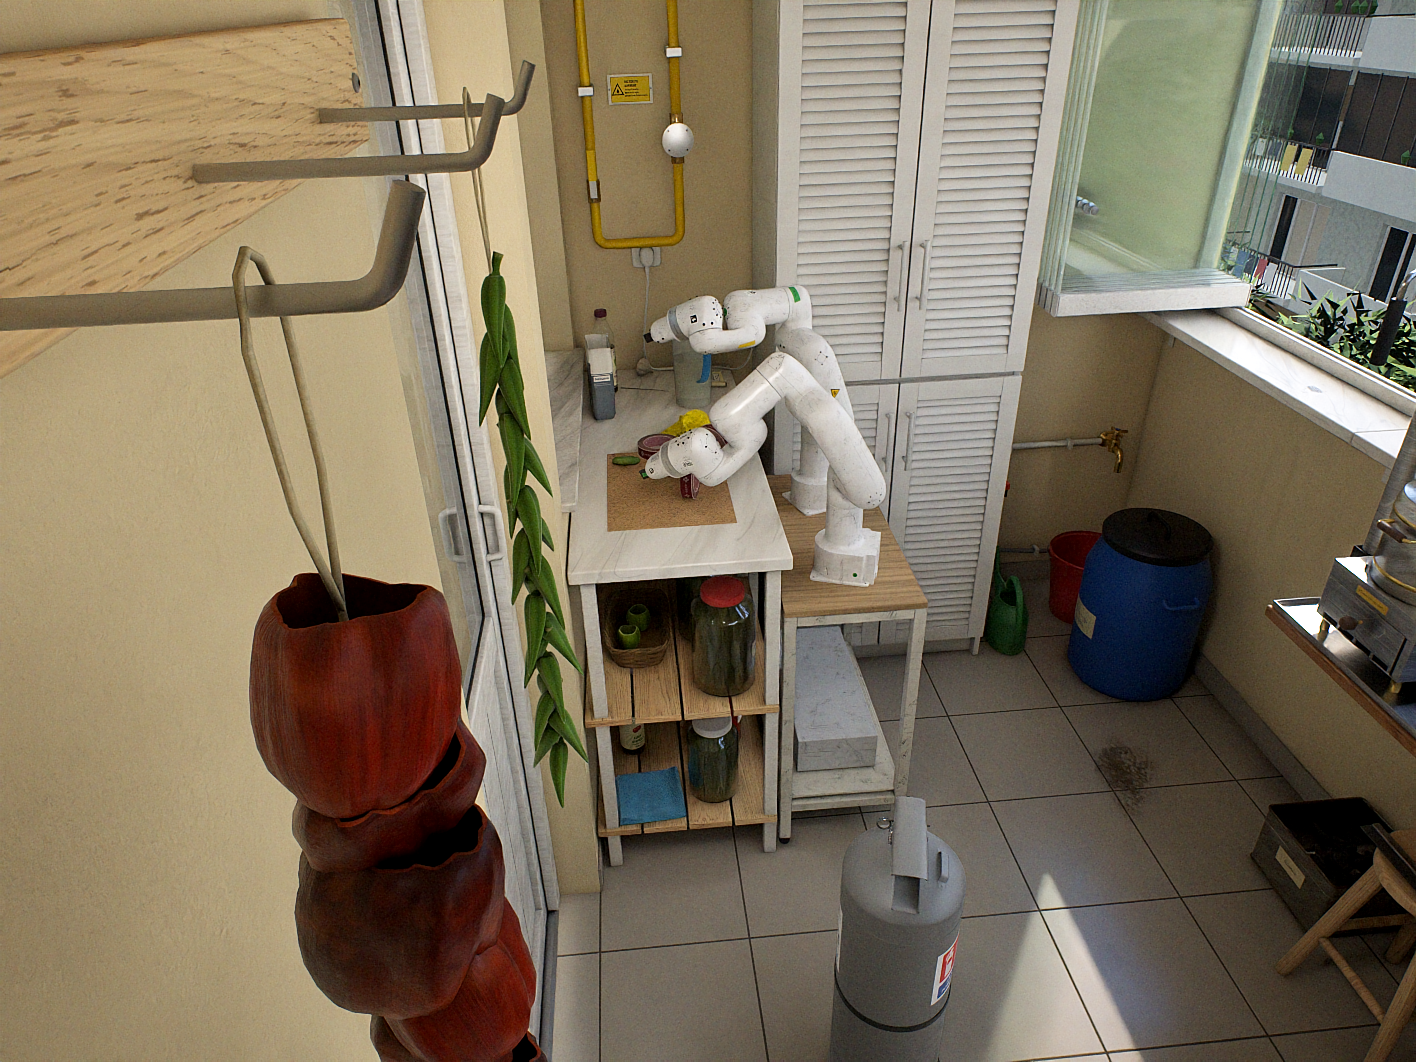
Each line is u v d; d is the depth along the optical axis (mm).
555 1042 1913
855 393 2461
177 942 298
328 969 237
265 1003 359
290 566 414
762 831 2373
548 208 2450
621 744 2429
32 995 229
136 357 297
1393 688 1643
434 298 1403
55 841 241
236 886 341
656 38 2382
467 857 236
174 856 299
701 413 2356
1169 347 2885
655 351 2793
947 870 1492
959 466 2609
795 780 2317
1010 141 2190
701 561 1863
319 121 434
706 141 2514
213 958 320
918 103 2120
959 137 2169
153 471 303
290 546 416
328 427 479
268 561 390
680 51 2328
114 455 281
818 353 2055
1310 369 2330
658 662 2201
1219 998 1955
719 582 2056
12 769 227
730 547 1906
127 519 285
